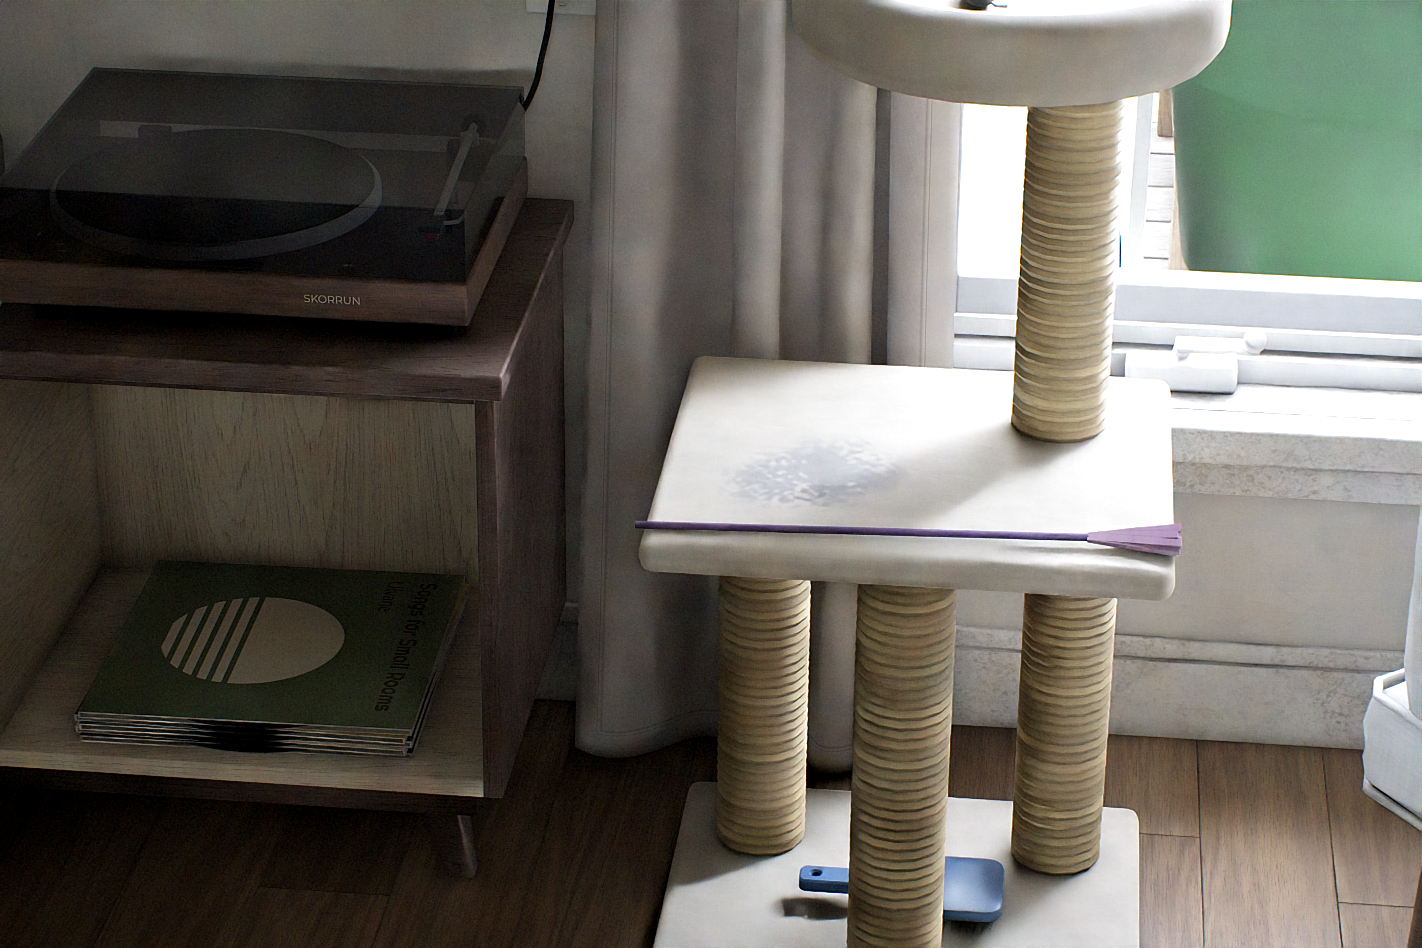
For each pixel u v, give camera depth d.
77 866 3.271
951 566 2.790
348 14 3.286
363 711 3.202
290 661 3.288
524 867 3.276
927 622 2.859
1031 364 2.975
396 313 2.980
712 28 3.168
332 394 2.999
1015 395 3.012
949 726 2.941
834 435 3.004
